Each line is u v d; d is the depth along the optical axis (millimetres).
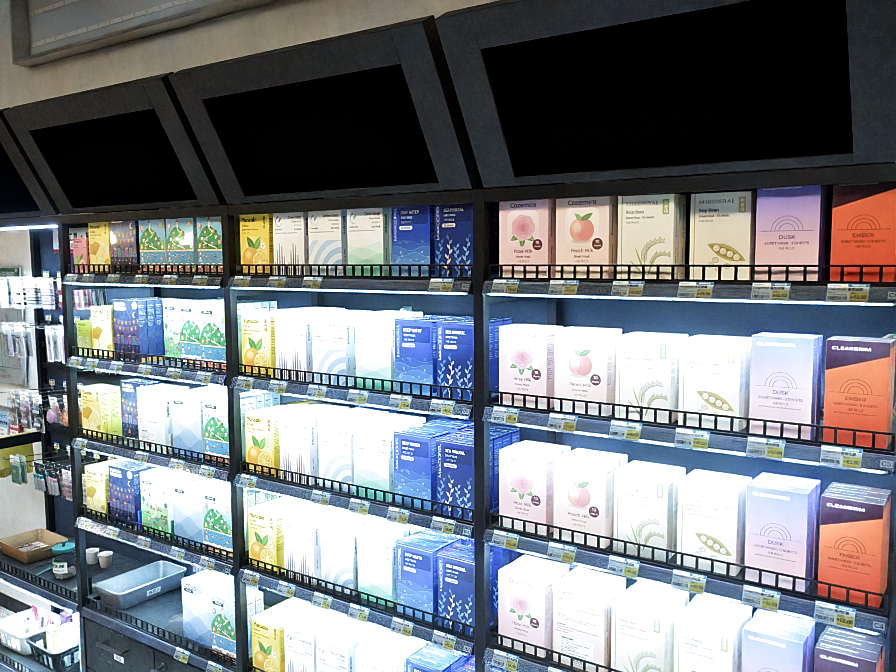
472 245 1954
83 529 3057
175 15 2992
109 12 3345
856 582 1527
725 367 1632
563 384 1848
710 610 1778
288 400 2904
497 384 2077
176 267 2614
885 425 1474
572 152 1723
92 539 3729
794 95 1432
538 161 1779
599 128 1660
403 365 2110
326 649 2362
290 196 2247
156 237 2668
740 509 1666
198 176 2402
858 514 1515
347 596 2296
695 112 1540
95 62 3438
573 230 1803
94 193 2746
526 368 1902
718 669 1691
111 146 2545
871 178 1430
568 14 1551
